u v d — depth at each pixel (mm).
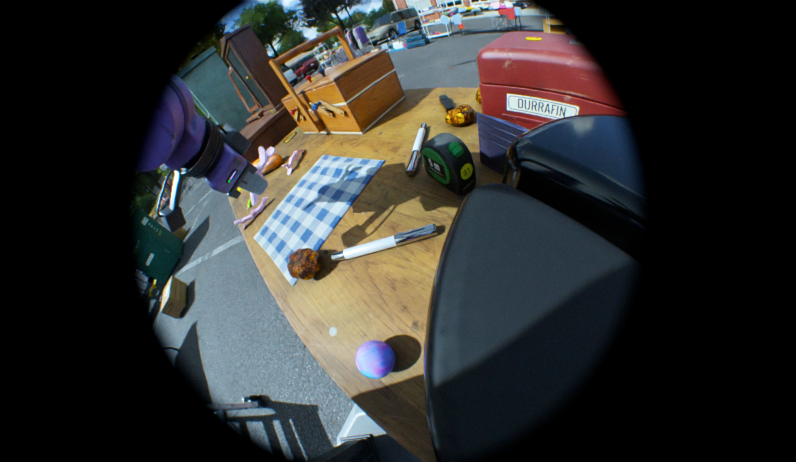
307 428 652
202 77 883
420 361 156
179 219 152
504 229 73
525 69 146
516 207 76
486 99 209
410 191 282
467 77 2204
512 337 51
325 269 258
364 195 314
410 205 268
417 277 207
